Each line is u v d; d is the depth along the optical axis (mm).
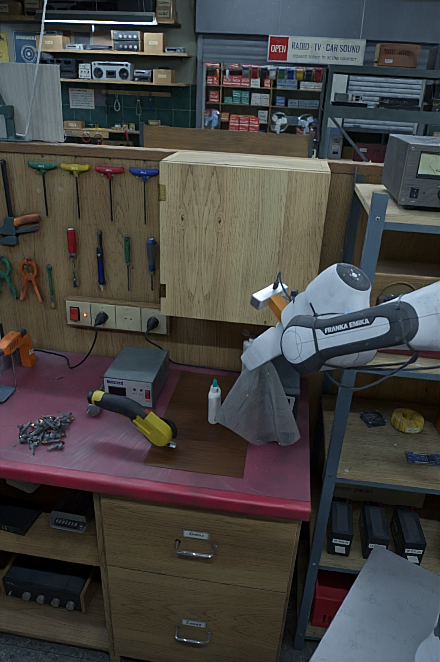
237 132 3382
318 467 1847
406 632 940
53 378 1616
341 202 1428
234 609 1398
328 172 1202
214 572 1342
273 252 1293
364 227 1449
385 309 702
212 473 1251
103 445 1330
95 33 5479
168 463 1277
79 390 1560
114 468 1253
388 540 1473
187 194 1259
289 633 1755
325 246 1489
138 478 1226
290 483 1234
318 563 1505
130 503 1272
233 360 1700
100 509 1324
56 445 1306
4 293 1711
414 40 4939
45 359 1722
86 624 1668
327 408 1623
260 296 1002
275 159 1361
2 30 5597
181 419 1448
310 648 1709
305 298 921
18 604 1718
